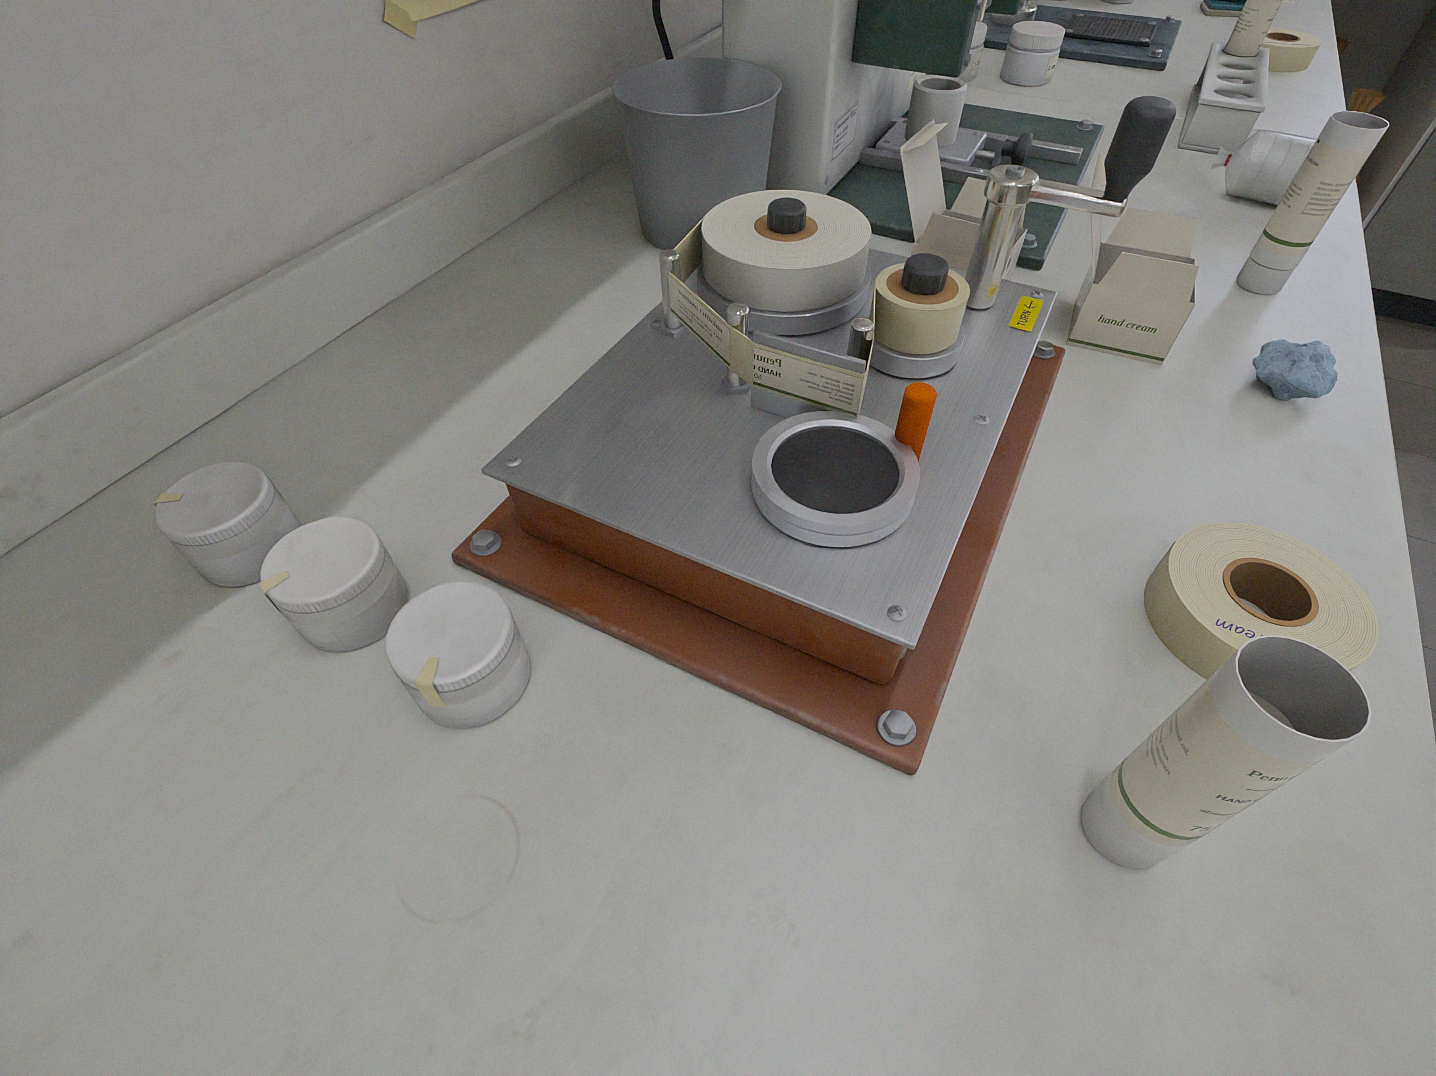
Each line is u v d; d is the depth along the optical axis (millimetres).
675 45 854
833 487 332
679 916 280
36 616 377
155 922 280
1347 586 348
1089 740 327
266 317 490
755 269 409
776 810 307
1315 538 406
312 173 519
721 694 344
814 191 657
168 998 263
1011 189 392
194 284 475
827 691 333
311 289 512
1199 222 660
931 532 329
